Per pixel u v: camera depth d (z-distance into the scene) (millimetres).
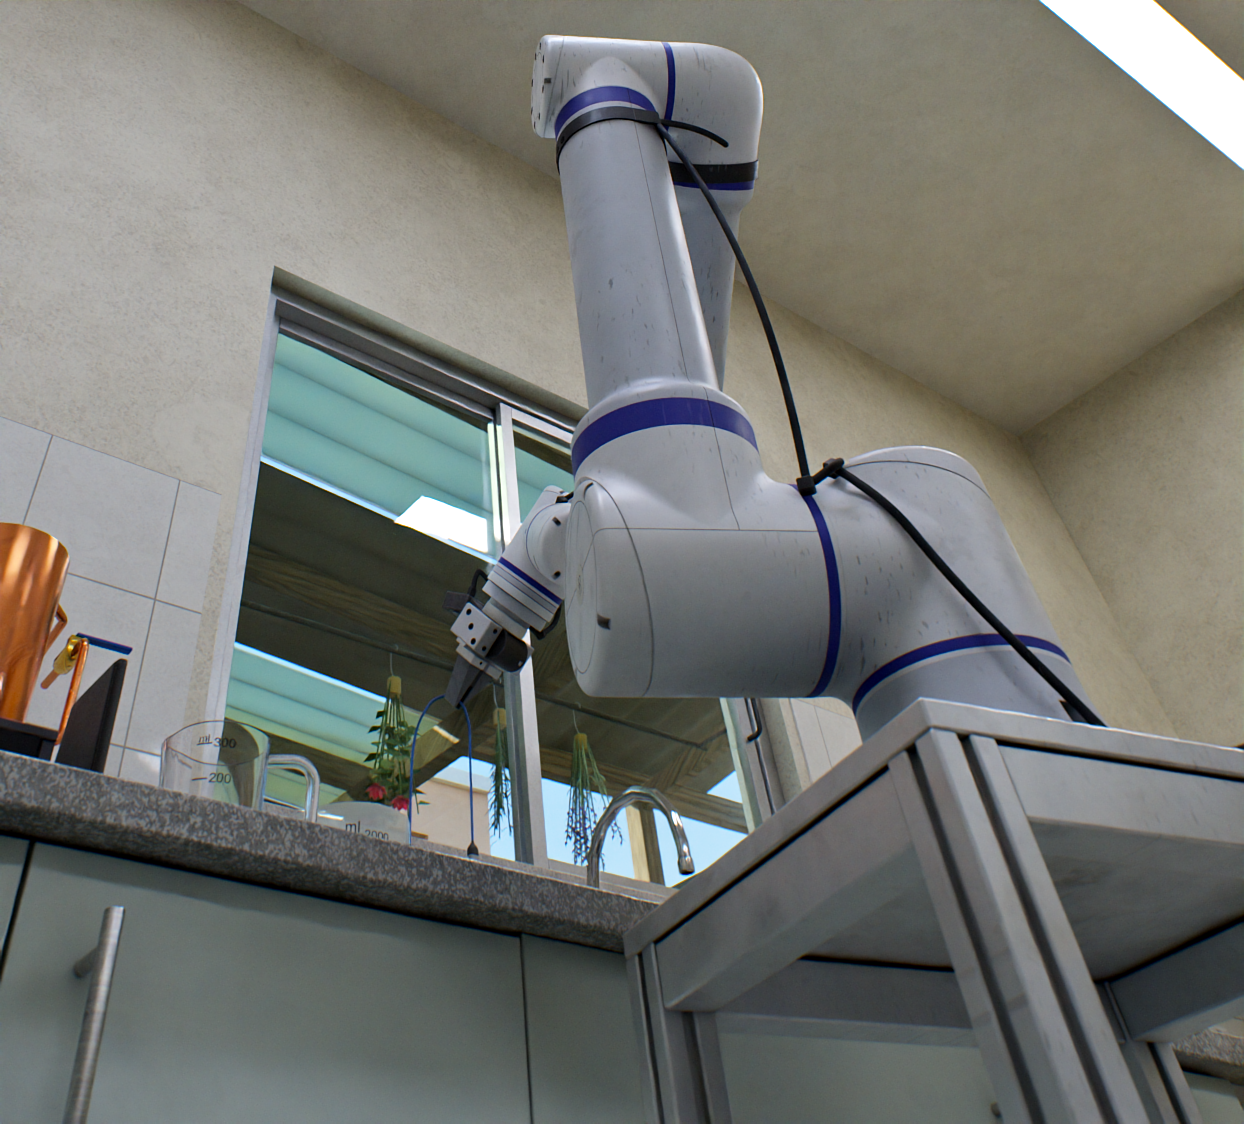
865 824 570
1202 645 3174
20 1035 606
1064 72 2961
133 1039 636
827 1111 884
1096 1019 459
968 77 2956
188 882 710
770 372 3111
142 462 1645
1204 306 3575
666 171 1132
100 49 2250
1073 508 3673
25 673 1044
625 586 767
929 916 716
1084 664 3076
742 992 675
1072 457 3755
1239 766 602
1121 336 3647
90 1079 576
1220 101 3009
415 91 2899
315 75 2694
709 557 782
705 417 869
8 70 2042
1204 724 3083
